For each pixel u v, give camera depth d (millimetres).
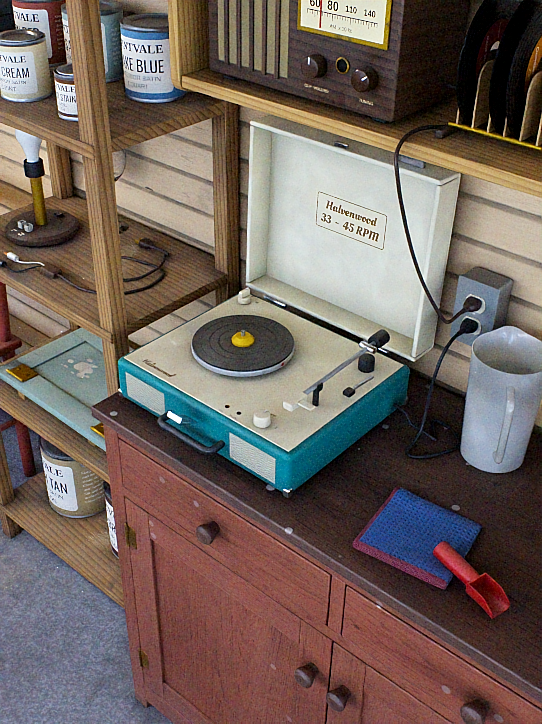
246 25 1225
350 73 1145
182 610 1597
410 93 1140
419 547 1206
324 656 1332
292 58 1197
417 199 1364
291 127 1439
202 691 1687
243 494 1298
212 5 1252
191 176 1746
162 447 1383
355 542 1208
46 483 2204
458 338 1402
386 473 1341
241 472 1338
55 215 1874
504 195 1295
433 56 1148
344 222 1478
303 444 1264
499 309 1343
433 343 1462
